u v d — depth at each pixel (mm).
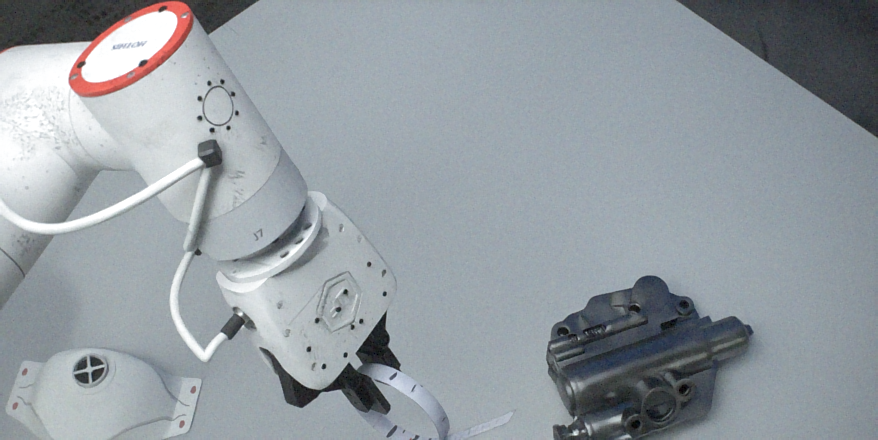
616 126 1295
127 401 1096
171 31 610
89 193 1276
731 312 1163
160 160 625
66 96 644
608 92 1322
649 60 1345
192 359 1160
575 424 1069
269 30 1396
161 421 1115
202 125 619
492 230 1228
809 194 1235
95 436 1081
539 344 1152
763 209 1228
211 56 623
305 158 1289
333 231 723
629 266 1197
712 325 1100
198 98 612
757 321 1156
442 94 1331
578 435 1063
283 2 1424
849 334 1144
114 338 1176
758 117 1294
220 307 1191
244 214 656
